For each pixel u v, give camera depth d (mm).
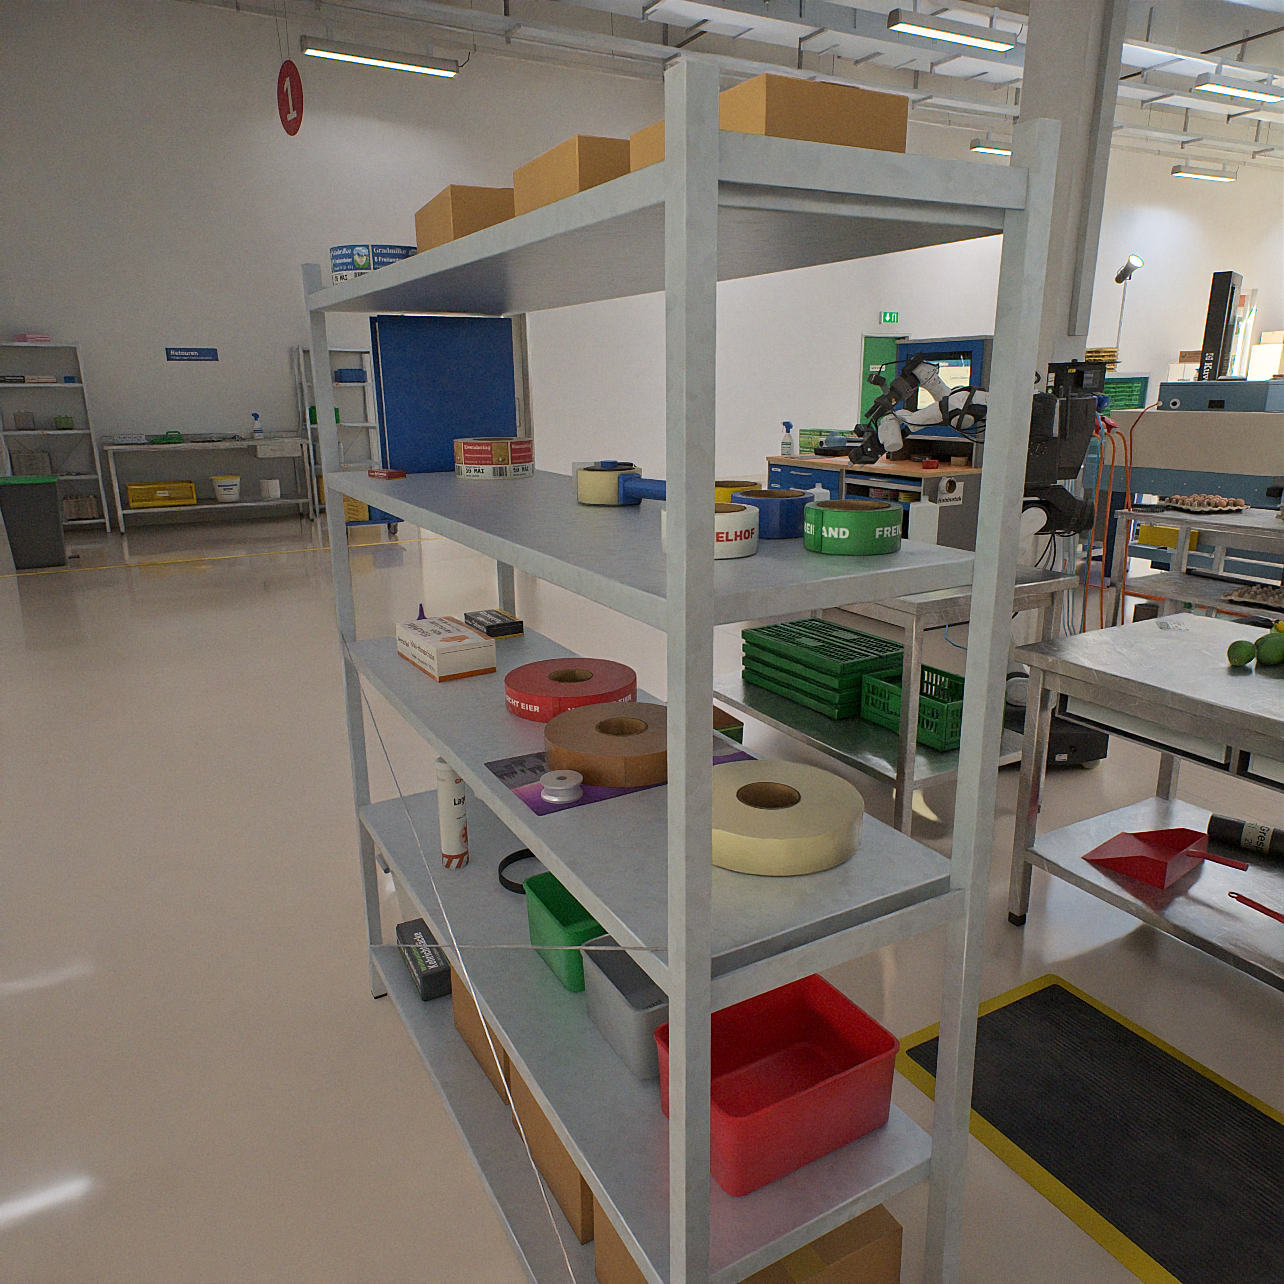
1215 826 2635
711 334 784
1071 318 4768
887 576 985
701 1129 981
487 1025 1881
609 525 1297
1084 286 4719
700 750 874
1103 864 2521
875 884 1116
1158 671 2296
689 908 909
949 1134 1203
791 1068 1394
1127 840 2658
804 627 4021
